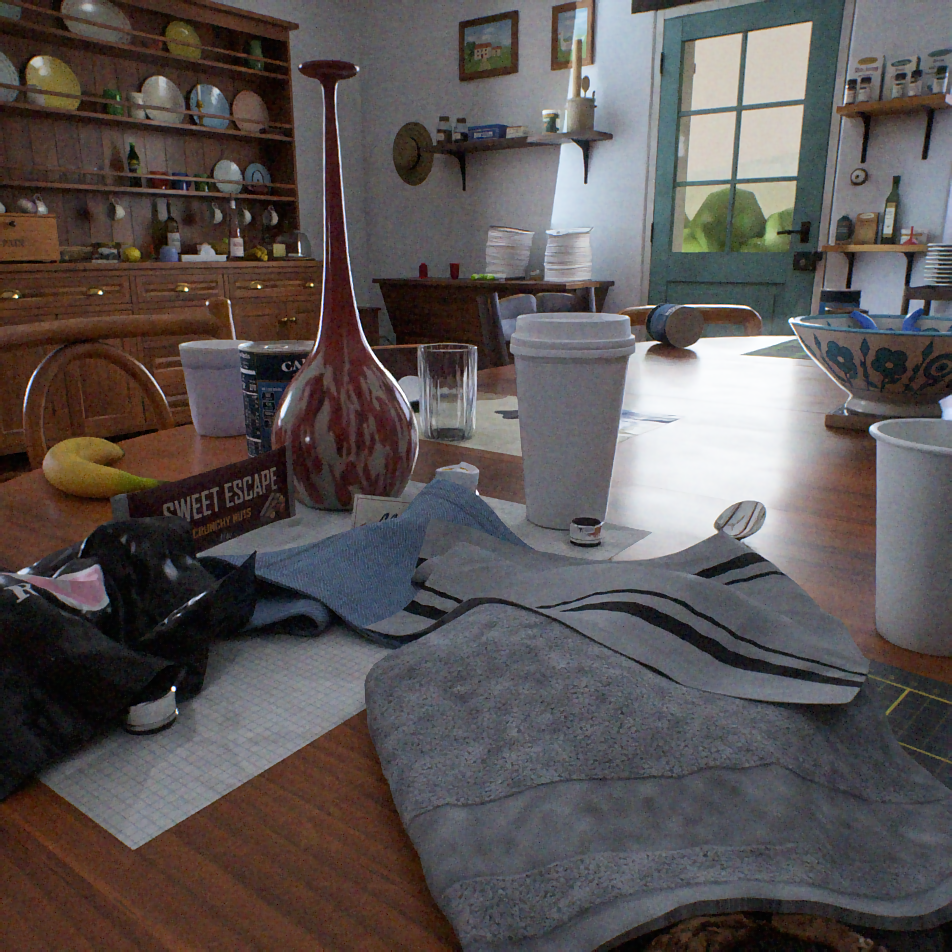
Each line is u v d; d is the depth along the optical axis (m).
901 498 0.410
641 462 0.813
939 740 0.346
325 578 0.471
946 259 3.253
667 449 0.866
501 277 4.576
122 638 0.425
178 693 0.382
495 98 4.868
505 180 4.945
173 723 0.364
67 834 0.295
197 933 0.252
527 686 0.326
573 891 0.240
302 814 0.306
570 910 0.235
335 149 0.621
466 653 0.352
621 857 0.250
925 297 3.250
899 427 0.449
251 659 0.420
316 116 5.264
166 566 0.444
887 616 0.435
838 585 0.513
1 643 0.340
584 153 4.556
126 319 0.997
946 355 0.857
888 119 3.636
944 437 0.449
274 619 0.438
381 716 0.332
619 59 4.346
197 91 4.444
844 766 0.304
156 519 0.459
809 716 0.320
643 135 4.353
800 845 0.256
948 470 0.388
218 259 4.332
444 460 0.821
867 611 0.476
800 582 0.518
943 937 0.248
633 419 1.020
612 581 0.425
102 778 0.326
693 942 0.216
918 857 0.268
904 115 3.596
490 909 0.242
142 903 0.264
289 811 0.307
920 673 0.406
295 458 0.638
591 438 0.588
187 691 0.379
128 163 4.284
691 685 0.342
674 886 0.235
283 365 0.760
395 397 0.655
